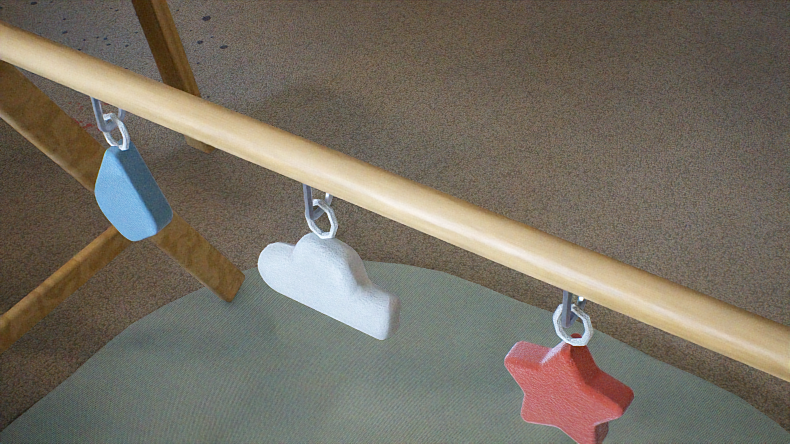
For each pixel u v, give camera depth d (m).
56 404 1.100
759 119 1.399
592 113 1.419
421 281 1.201
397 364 1.120
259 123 0.626
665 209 1.288
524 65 1.498
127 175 0.726
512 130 1.401
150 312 1.202
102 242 0.992
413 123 1.418
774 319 1.164
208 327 1.165
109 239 0.997
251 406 1.089
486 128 1.405
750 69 1.473
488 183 1.331
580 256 0.543
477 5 1.606
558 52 1.516
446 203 0.573
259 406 1.089
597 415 0.604
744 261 1.225
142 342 1.153
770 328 0.505
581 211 1.291
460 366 1.115
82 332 1.186
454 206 0.571
